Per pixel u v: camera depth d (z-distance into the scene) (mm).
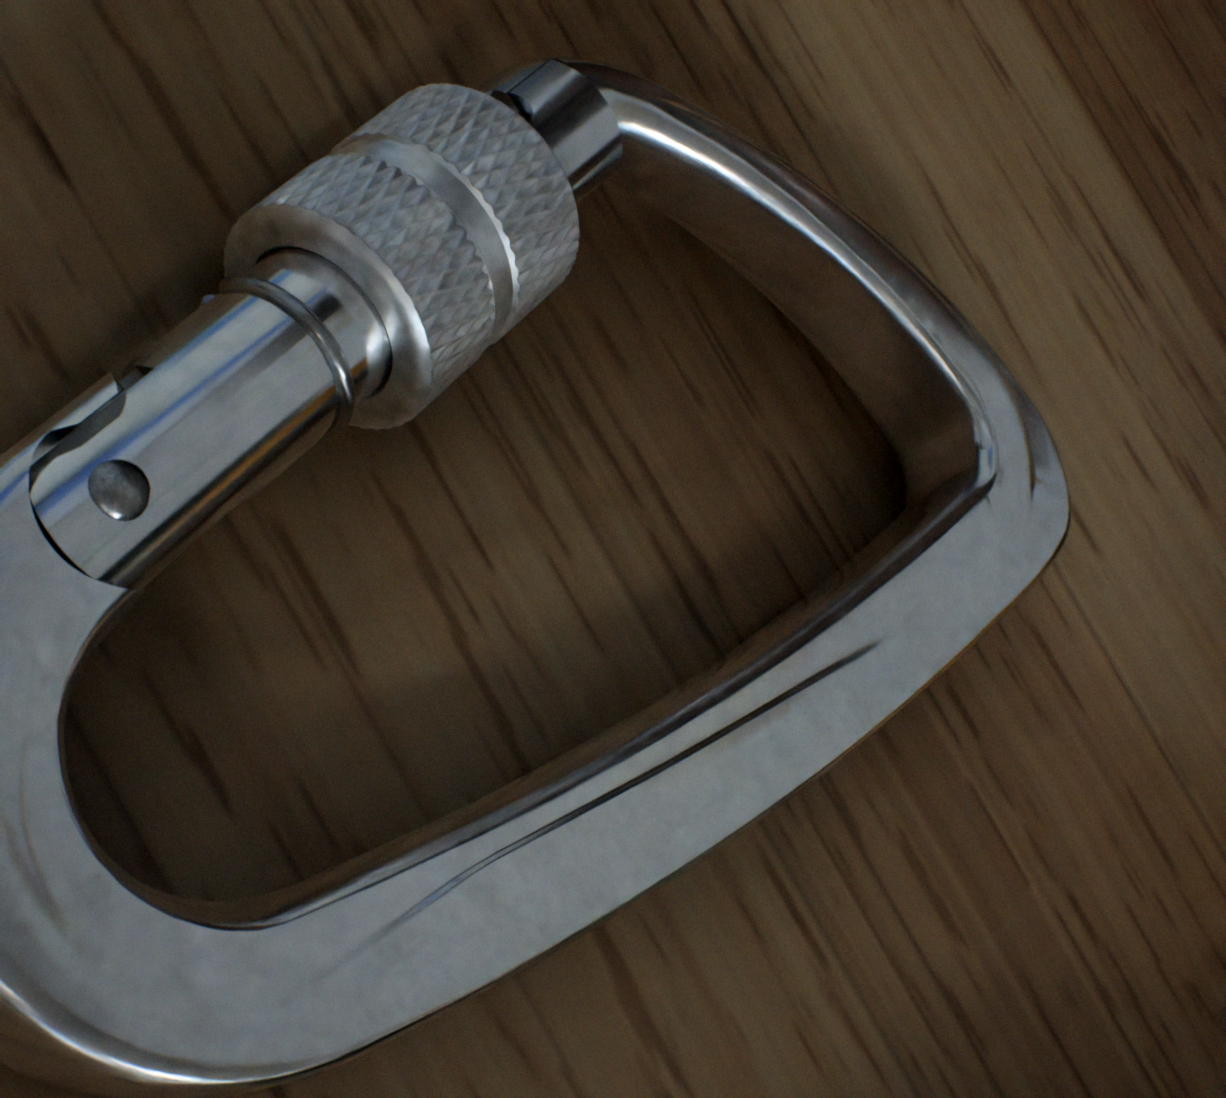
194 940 113
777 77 184
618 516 156
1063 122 205
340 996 116
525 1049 136
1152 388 198
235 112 150
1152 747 180
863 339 166
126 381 129
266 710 135
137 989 110
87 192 141
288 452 128
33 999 106
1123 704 180
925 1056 154
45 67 143
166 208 144
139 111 146
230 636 135
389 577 143
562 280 148
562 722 147
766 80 183
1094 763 175
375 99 158
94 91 144
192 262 144
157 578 134
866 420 175
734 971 147
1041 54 207
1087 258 199
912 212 187
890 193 187
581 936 128
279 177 150
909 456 170
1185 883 176
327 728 136
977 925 162
